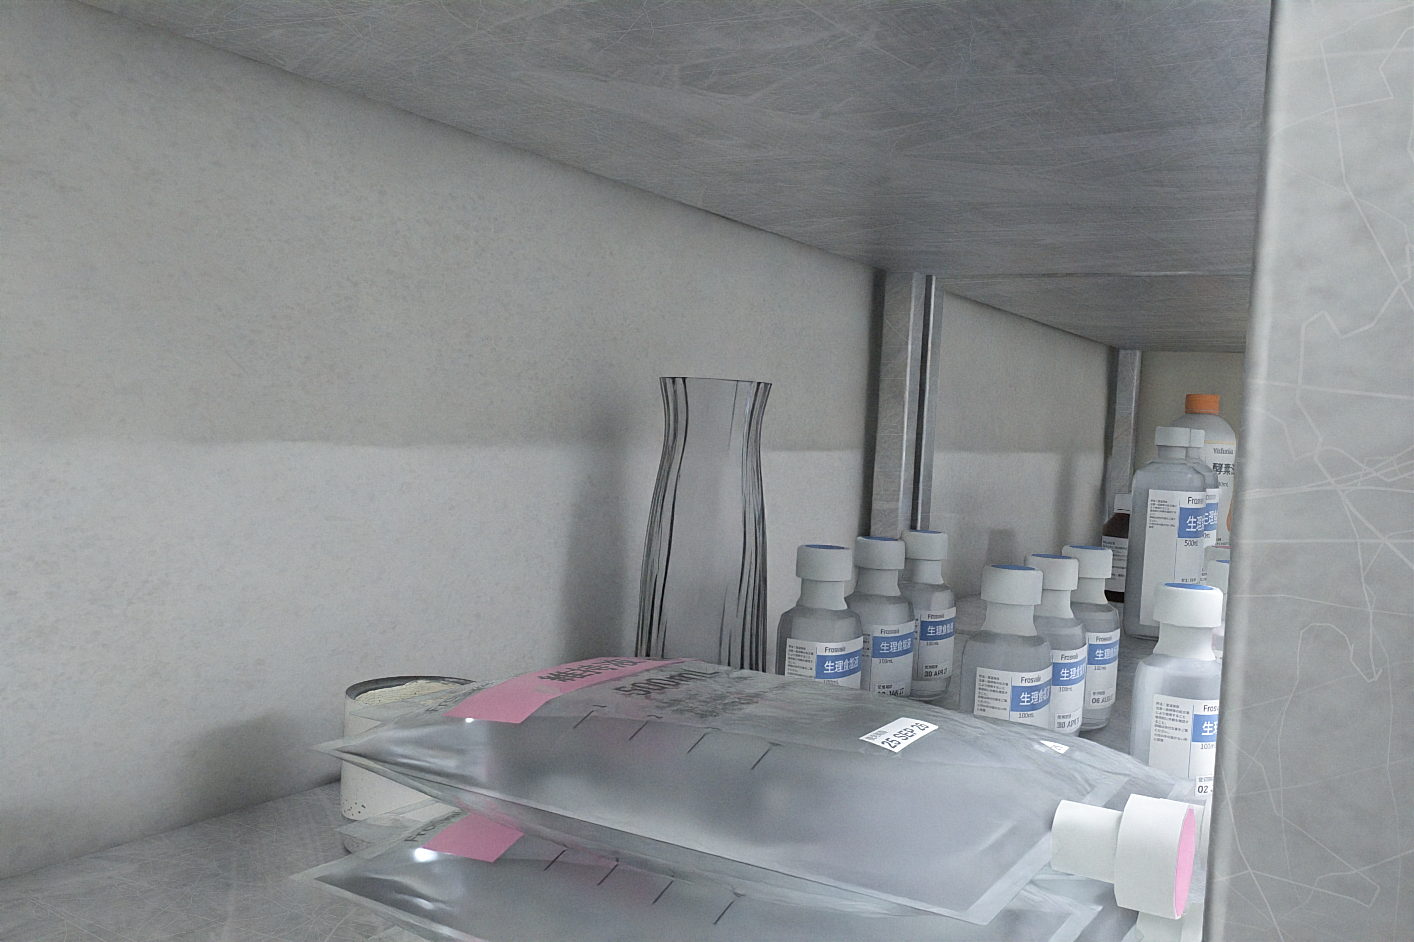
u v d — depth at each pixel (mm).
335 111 578
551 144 652
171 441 516
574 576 764
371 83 546
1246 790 142
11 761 467
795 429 1010
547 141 645
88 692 491
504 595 708
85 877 456
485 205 671
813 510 1050
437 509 656
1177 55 446
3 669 461
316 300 576
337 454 594
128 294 494
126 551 501
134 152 492
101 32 477
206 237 523
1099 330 1599
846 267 1073
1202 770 576
